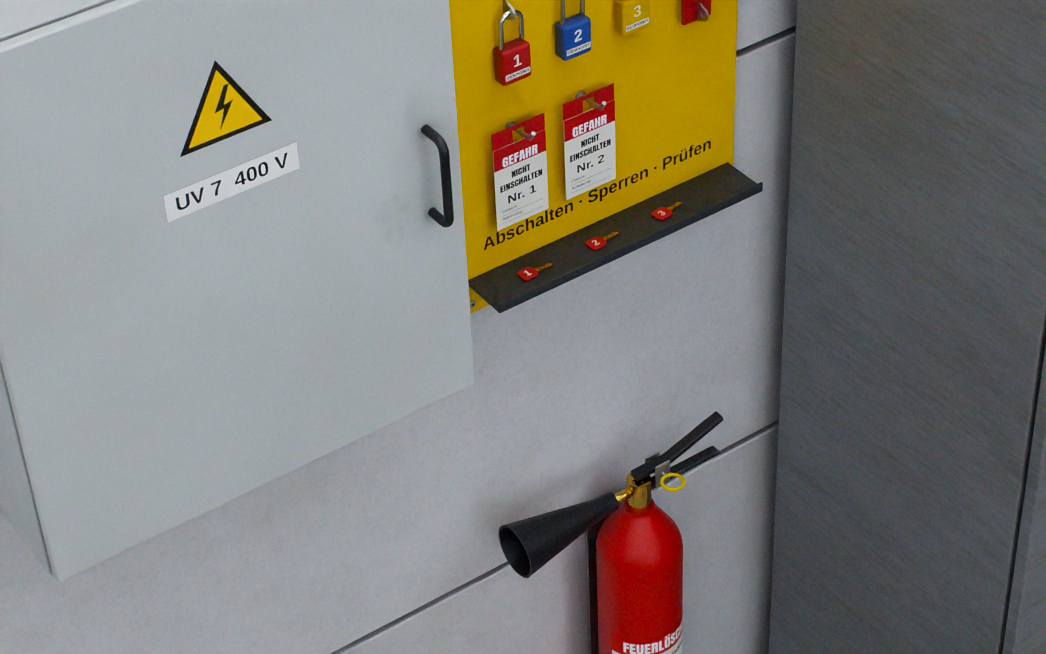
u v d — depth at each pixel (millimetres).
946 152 2487
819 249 2776
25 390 2066
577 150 2534
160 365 2146
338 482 2629
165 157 2021
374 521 2702
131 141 1990
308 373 2267
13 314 2013
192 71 1989
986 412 2616
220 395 2212
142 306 2096
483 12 2369
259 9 1997
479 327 2632
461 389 2413
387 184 2196
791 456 3032
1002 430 2604
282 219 2140
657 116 2607
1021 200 2410
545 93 2483
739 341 2935
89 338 2079
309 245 2178
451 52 2155
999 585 2734
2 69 1875
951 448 2705
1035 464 2581
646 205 2660
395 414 2373
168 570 2541
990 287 2516
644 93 2575
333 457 2602
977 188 2466
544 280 2558
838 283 2770
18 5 1915
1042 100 2318
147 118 1987
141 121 1985
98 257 2036
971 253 2521
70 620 2492
